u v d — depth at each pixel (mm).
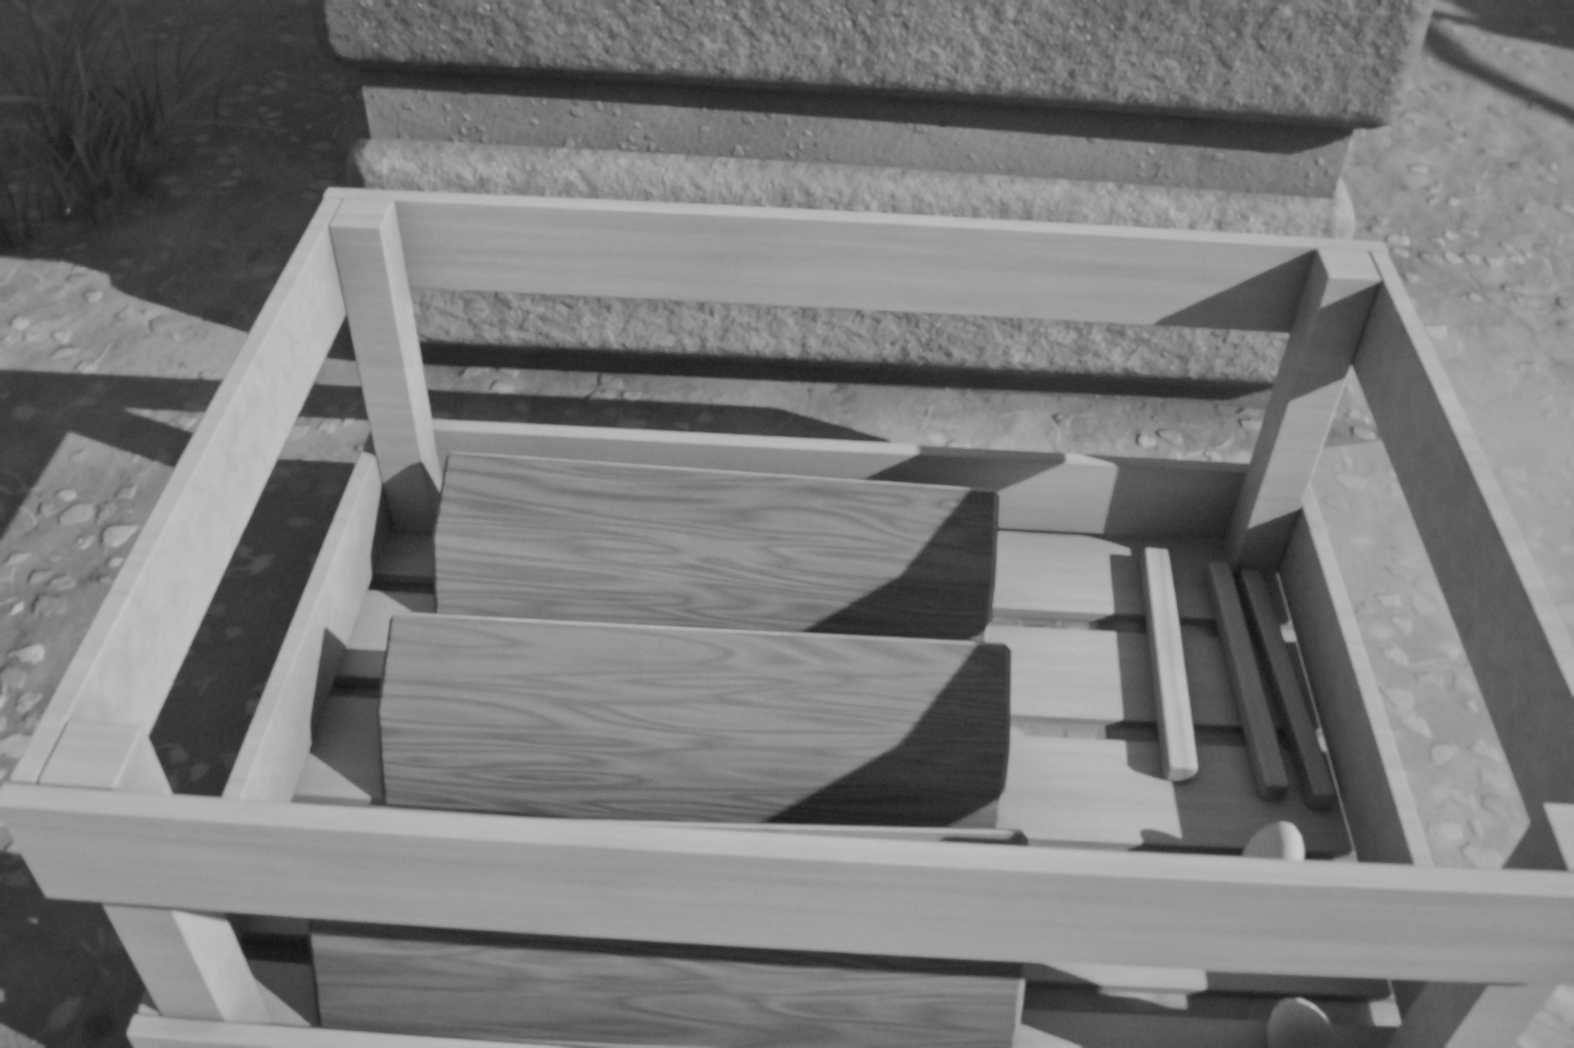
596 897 434
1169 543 799
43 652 728
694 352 879
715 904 433
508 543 717
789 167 804
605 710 637
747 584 715
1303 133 777
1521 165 1153
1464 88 1254
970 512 716
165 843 427
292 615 752
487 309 861
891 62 746
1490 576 530
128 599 483
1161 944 437
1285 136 779
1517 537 523
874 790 640
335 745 680
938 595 709
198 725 697
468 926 449
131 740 438
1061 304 697
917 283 693
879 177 802
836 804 643
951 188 800
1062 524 793
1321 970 443
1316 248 668
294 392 628
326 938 556
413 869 429
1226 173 796
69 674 457
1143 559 774
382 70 779
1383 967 440
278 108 1162
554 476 728
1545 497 846
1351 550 810
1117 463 764
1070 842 654
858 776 638
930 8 725
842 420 883
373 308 688
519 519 721
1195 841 654
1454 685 738
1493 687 522
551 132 800
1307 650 723
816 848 417
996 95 759
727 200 806
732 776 641
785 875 421
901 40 738
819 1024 567
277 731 629
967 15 726
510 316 863
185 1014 518
